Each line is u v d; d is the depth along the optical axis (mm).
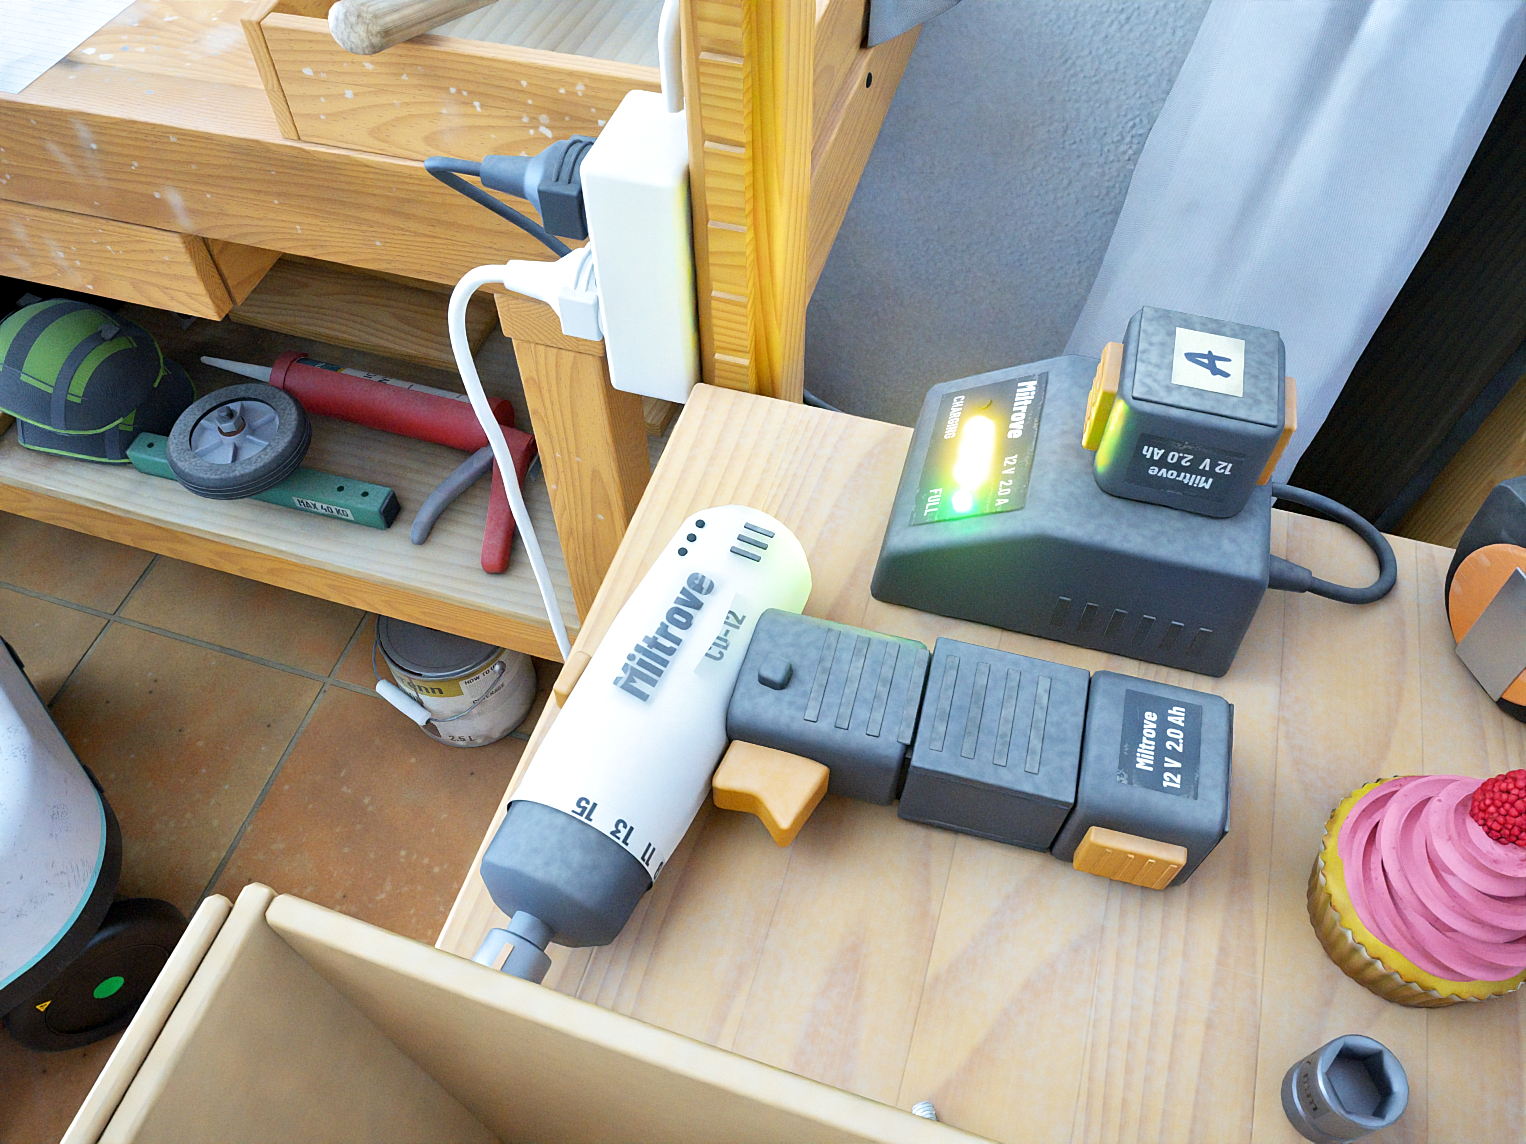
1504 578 356
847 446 447
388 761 1363
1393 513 1129
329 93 603
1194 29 926
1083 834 325
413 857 1293
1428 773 364
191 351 1199
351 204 660
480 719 1329
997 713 331
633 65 549
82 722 1394
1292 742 372
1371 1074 296
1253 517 352
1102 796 312
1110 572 356
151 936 1111
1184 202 688
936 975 330
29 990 1011
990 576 374
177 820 1319
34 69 688
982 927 338
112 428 1085
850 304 1272
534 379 742
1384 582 400
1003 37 979
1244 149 649
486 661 1255
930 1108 304
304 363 1113
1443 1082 310
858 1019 323
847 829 356
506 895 306
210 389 1166
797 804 325
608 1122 166
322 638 1464
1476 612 371
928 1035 320
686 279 435
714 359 459
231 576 1522
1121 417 332
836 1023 322
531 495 1081
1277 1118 305
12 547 1553
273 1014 138
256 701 1411
